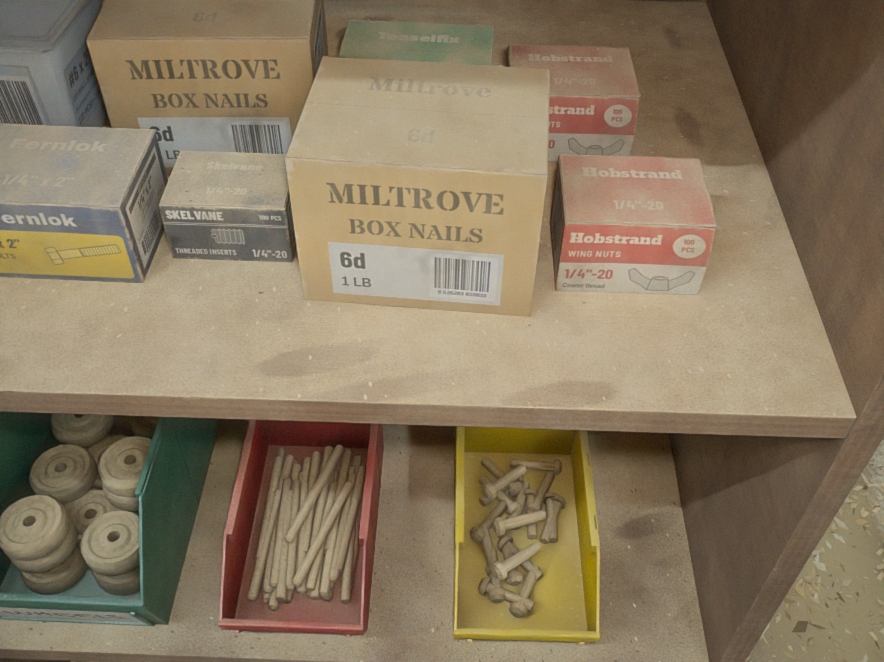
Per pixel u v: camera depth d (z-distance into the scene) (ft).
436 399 1.472
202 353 1.536
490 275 1.540
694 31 2.320
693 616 2.299
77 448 2.414
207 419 2.562
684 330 1.586
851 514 6.743
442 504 2.521
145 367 1.513
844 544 6.568
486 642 2.246
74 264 1.627
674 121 2.035
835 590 6.316
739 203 1.834
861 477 6.973
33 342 1.549
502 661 2.213
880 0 1.421
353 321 1.592
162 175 1.729
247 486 2.372
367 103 1.508
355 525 2.420
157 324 1.582
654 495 2.549
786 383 1.504
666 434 2.697
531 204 1.420
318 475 2.520
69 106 1.787
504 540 2.377
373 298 1.607
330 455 2.552
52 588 2.277
